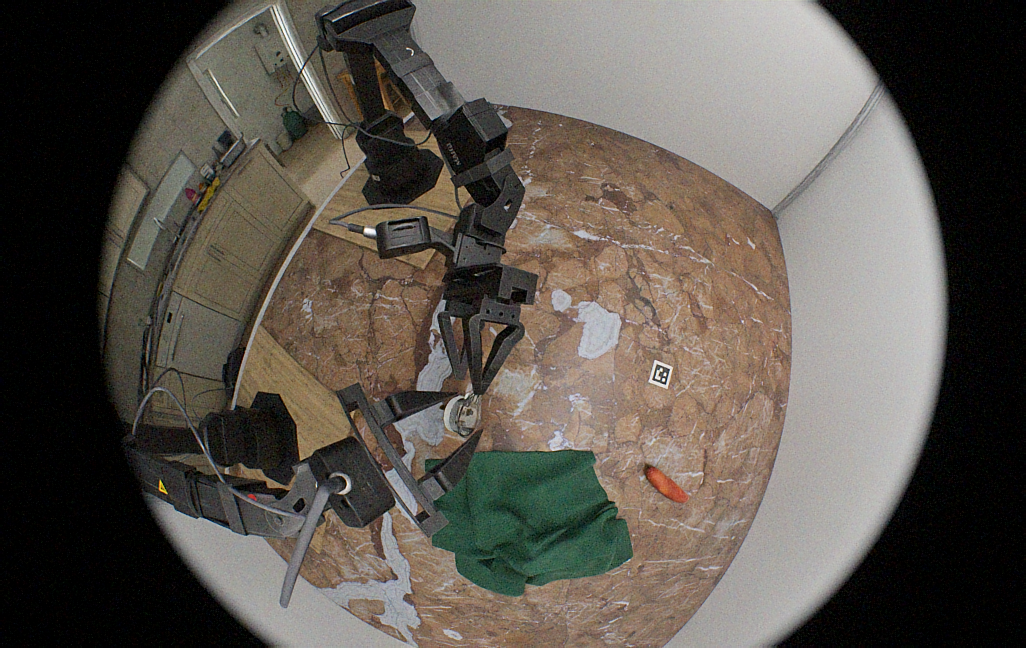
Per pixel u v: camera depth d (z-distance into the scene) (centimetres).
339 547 24.8
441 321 26.3
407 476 16.4
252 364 35.5
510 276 18.3
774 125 30.0
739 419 33.5
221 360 100.2
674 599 20.0
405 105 219.4
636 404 35.7
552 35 37.5
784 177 39.6
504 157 22.6
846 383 18.0
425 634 17.2
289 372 35.6
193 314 70.4
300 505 10.8
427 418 35.2
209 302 84.8
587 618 20.6
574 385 37.0
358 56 18.1
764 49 14.9
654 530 27.8
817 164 27.6
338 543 25.1
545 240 45.4
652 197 49.8
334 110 166.1
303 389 34.7
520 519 26.7
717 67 27.4
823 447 18.0
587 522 26.8
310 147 207.9
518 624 20.5
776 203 48.3
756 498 26.8
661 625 16.6
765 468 29.0
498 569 24.9
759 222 49.6
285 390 34.3
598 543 24.1
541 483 29.9
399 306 41.3
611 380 37.1
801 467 21.2
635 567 25.1
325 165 187.7
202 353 80.2
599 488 31.0
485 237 23.5
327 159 191.5
